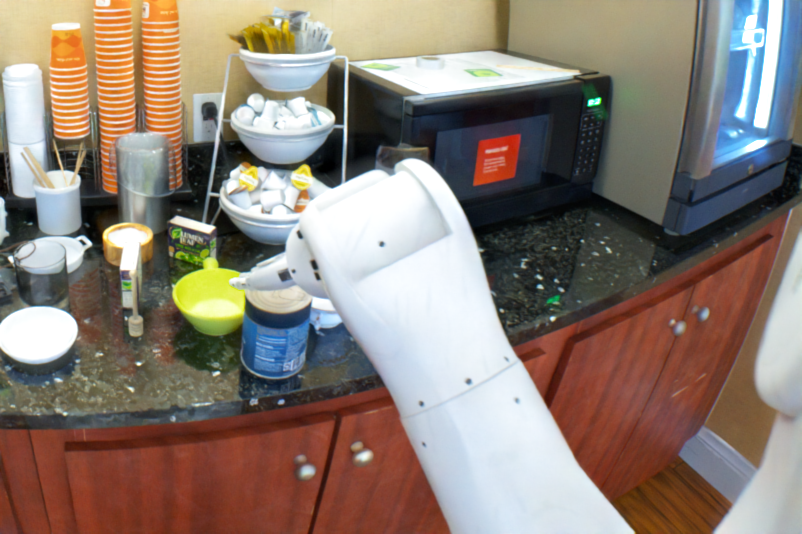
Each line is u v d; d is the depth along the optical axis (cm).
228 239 91.3
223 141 107.2
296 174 84.7
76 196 96.9
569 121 80.1
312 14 115.9
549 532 13.5
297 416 56.2
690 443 71.5
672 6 65.8
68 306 72.9
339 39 116.9
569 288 59.9
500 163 79.8
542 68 88.0
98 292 76.5
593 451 62.3
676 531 54.4
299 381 54.1
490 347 21.5
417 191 28.8
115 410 51.7
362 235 28.4
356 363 55.7
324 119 94.1
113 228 90.3
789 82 61.1
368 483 57.0
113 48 103.2
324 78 117.8
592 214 78.5
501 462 17.0
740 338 66.7
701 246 58.0
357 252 28.0
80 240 93.4
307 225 30.6
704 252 57.0
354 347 58.7
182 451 53.7
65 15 112.7
